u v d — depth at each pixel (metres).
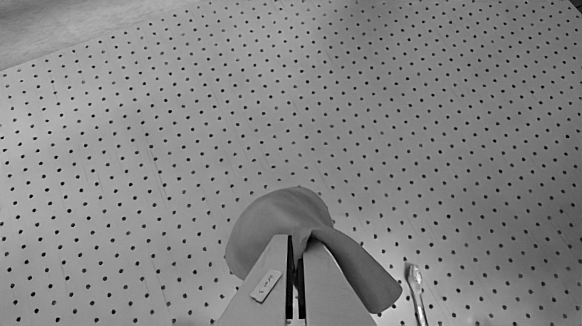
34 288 0.386
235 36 0.510
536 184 0.441
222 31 0.517
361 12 0.530
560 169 0.449
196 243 0.406
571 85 0.494
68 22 0.577
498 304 0.391
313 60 0.498
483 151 0.455
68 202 0.420
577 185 0.442
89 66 0.486
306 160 0.445
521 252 0.417
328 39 0.512
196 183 0.431
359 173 0.441
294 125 0.462
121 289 0.387
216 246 0.406
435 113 0.473
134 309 0.381
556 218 0.426
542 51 0.513
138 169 0.436
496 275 0.402
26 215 0.413
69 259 0.397
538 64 0.505
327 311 0.070
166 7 0.635
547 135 0.465
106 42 0.501
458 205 0.429
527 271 0.404
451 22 0.529
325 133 0.459
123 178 0.432
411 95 0.482
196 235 0.410
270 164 0.442
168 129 0.456
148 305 0.382
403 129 0.464
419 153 0.452
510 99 0.483
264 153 0.447
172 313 0.380
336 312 0.070
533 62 0.506
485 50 0.511
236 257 0.205
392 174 0.441
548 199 0.435
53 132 0.451
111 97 0.470
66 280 0.390
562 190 0.441
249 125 0.460
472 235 0.417
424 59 0.503
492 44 0.515
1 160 0.436
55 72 0.482
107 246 0.403
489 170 0.446
